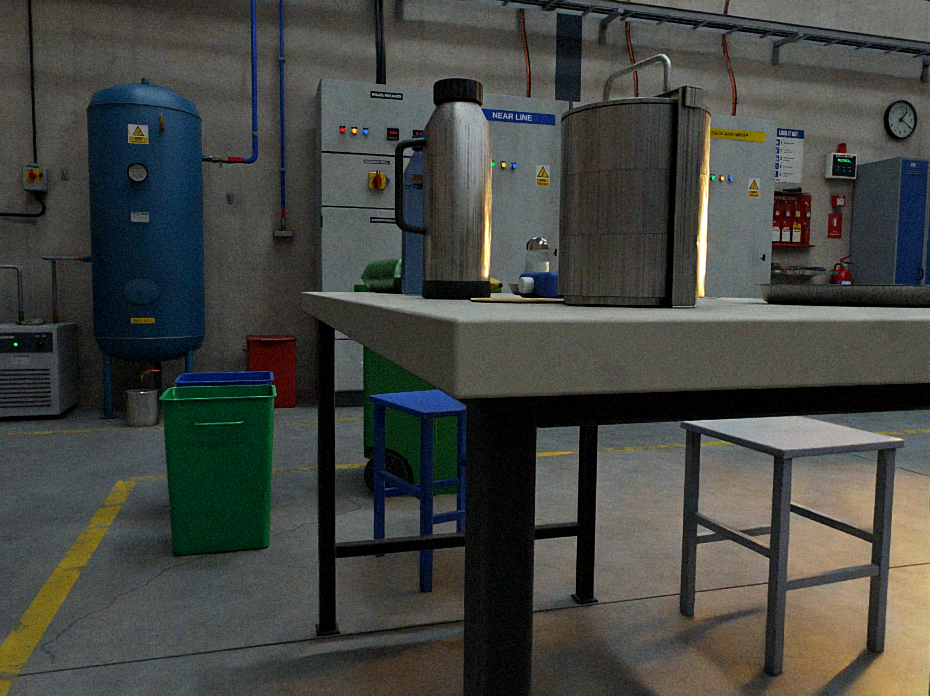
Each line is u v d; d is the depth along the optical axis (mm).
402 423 2596
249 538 2070
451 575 1910
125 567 1940
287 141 4701
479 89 841
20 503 2489
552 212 4787
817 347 408
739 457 3291
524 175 4711
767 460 3239
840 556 2078
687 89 548
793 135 5773
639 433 3810
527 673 429
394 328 501
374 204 4455
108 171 3873
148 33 4423
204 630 1592
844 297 693
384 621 1644
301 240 4776
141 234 3901
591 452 1728
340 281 4435
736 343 393
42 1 4253
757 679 1417
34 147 4278
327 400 1542
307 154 4743
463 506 2171
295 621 1640
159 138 3904
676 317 384
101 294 3959
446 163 822
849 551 2119
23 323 4064
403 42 4858
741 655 1510
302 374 4849
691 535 1672
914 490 2777
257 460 2050
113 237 3897
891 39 5651
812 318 407
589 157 576
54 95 4309
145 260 3918
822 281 5970
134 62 4415
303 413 4291
